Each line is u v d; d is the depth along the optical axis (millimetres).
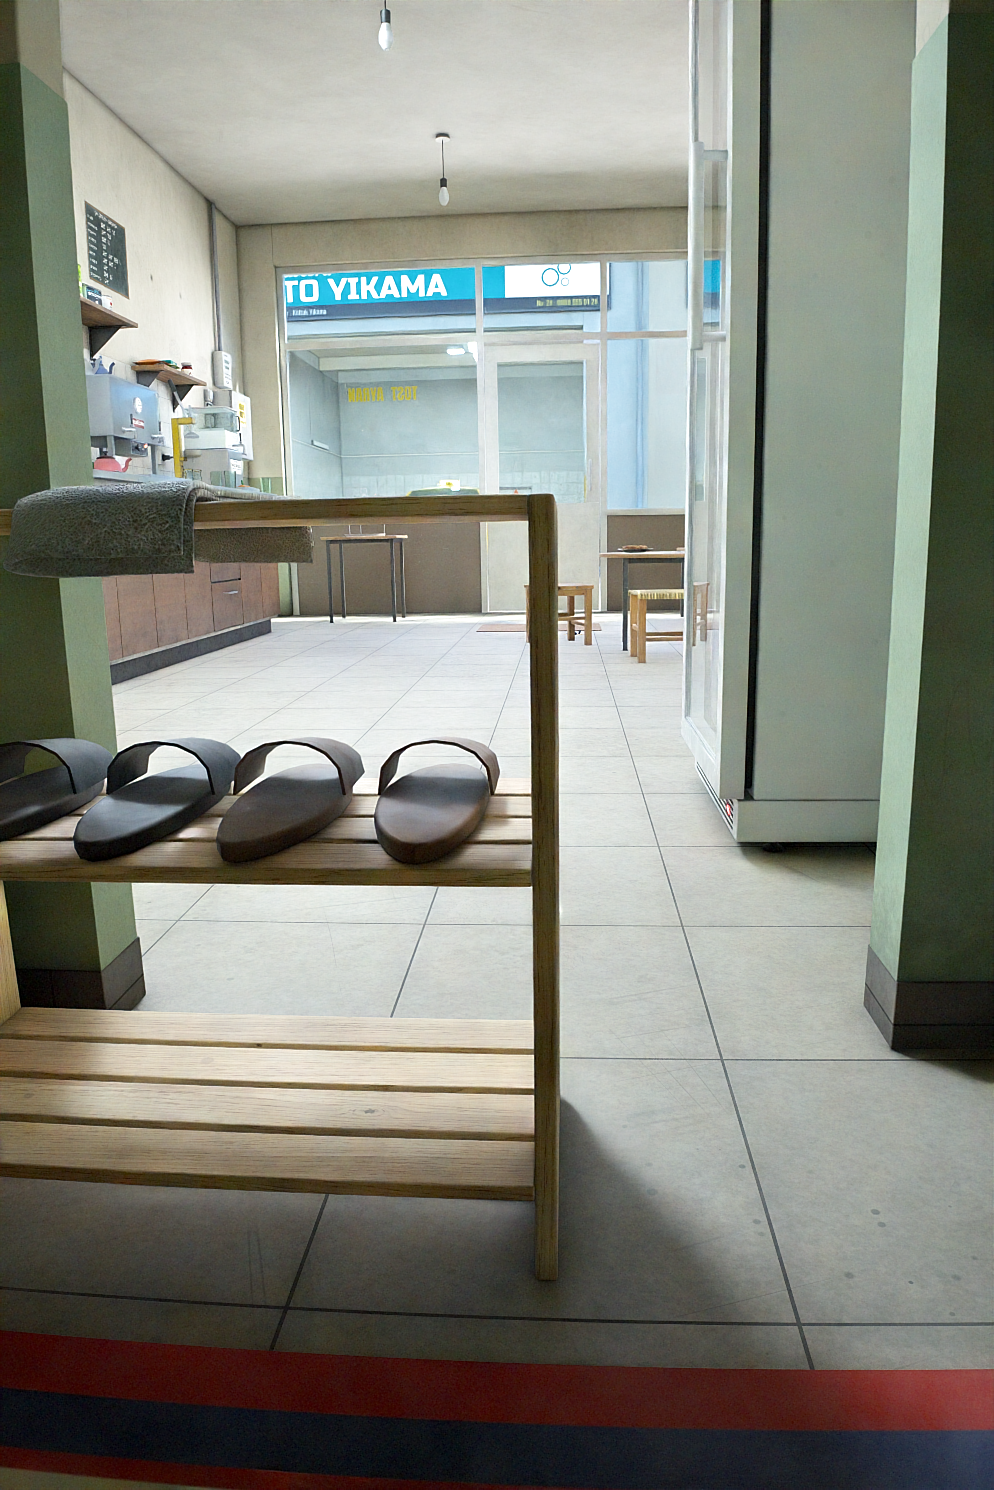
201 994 1306
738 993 1284
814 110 1555
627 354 13549
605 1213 865
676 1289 771
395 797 853
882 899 1171
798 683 1752
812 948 1417
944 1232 824
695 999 1270
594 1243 827
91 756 928
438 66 4870
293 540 966
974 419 987
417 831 753
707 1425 640
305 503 669
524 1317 746
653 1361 701
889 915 1145
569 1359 705
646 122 5602
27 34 989
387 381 21205
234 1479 604
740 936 1467
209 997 1297
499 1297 768
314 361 19250
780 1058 1119
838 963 1365
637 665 4543
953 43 915
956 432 991
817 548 1701
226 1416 652
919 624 1044
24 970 1187
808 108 1555
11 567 660
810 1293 762
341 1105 885
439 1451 625
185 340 6402
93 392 4444
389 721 3257
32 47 1000
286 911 1600
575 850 1887
